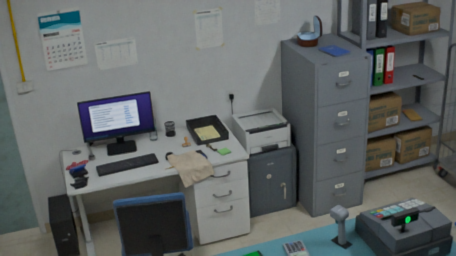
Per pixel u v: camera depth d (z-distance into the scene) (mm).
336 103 4081
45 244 4304
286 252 2712
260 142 4286
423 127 4931
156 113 4326
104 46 3966
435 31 4486
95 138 4034
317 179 4321
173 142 4206
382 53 4393
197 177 3900
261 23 4297
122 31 3967
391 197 4665
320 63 3894
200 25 4142
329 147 4229
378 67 4437
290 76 4360
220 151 4021
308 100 4113
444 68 5097
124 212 3222
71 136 4169
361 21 4137
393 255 2487
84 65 3977
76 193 3644
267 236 4290
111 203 4526
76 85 4019
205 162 3899
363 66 4024
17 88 3837
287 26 4383
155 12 3989
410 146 4869
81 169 3854
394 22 4529
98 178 3780
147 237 3348
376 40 4314
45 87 3945
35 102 3965
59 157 4186
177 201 3240
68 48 3870
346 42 4296
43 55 3844
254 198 4449
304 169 4448
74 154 4106
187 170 3849
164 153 4057
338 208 2705
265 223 4444
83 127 3980
